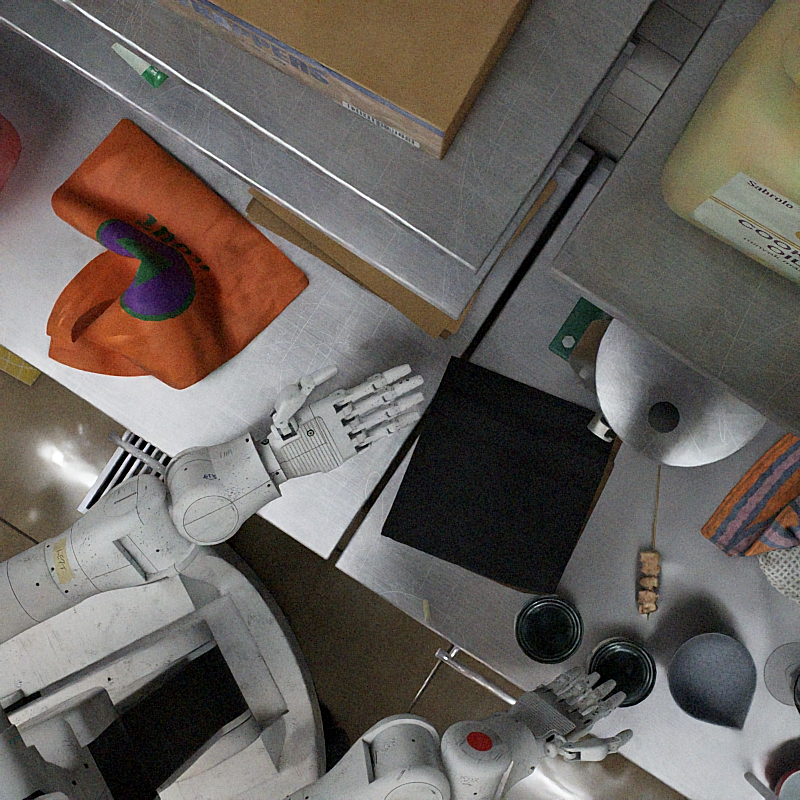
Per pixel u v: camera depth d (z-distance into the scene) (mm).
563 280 1001
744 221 902
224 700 2128
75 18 1338
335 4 905
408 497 1791
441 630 1803
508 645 1803
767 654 1802
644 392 1350
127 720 1824
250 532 2684
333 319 1822
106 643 2302
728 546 1801
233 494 1524
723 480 1808
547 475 1792
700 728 1800
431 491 1791
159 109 1336
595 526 1806
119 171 1795
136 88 1336
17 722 2202
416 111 903
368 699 2677
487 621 1803
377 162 993
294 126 994
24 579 1554
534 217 1825
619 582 1804
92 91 1829
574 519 1790
